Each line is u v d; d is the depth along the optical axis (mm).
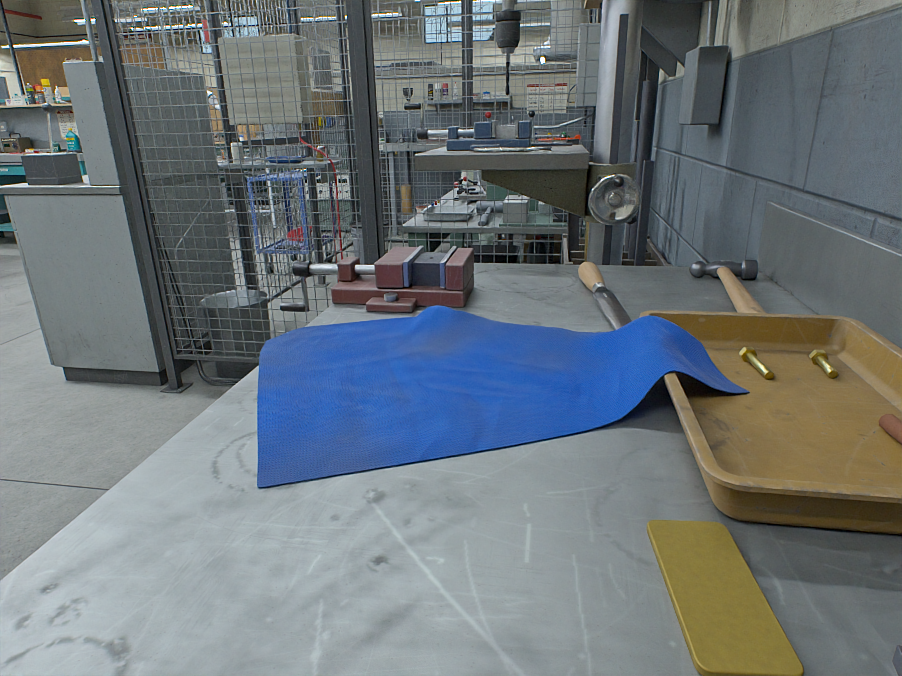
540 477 388
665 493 368
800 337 576
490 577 304
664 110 1895
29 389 2711
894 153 599
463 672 252
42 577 311
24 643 271
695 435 366
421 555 321
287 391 518
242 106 2212
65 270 2560
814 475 376
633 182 1114
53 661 262
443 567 312
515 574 306
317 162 2316
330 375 548
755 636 260
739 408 464
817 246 693
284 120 2180
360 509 360
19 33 14418
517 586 298
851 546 320
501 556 319
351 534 338
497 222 2548
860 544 321
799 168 831
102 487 1960
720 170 1227
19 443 2246
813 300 697
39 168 2455
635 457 408
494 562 314
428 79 6146
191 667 257
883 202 616
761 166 984
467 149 1236
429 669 254
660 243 1871
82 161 5499
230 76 2181
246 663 259
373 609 286
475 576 305
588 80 3751
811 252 708
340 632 273
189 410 2476
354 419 466
